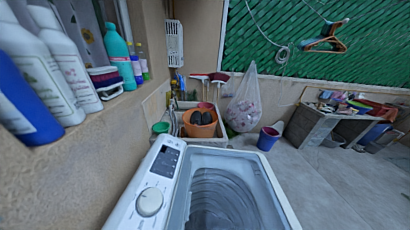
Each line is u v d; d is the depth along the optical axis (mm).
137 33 676
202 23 1363
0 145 173
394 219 1155
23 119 200
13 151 187
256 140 2199
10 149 184
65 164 270
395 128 2534
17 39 192
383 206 1266
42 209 226
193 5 1266
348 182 1519
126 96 521
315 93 1967
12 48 192
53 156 245
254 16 1371
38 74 224
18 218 193
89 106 350
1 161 174
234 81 1784
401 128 2452
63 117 278
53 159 245
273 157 1845
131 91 574
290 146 2110
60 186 259
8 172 182
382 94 2047
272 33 1480
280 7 1327
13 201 187
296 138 2085
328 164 1783
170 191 410
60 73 266
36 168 217
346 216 1163
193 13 1305
